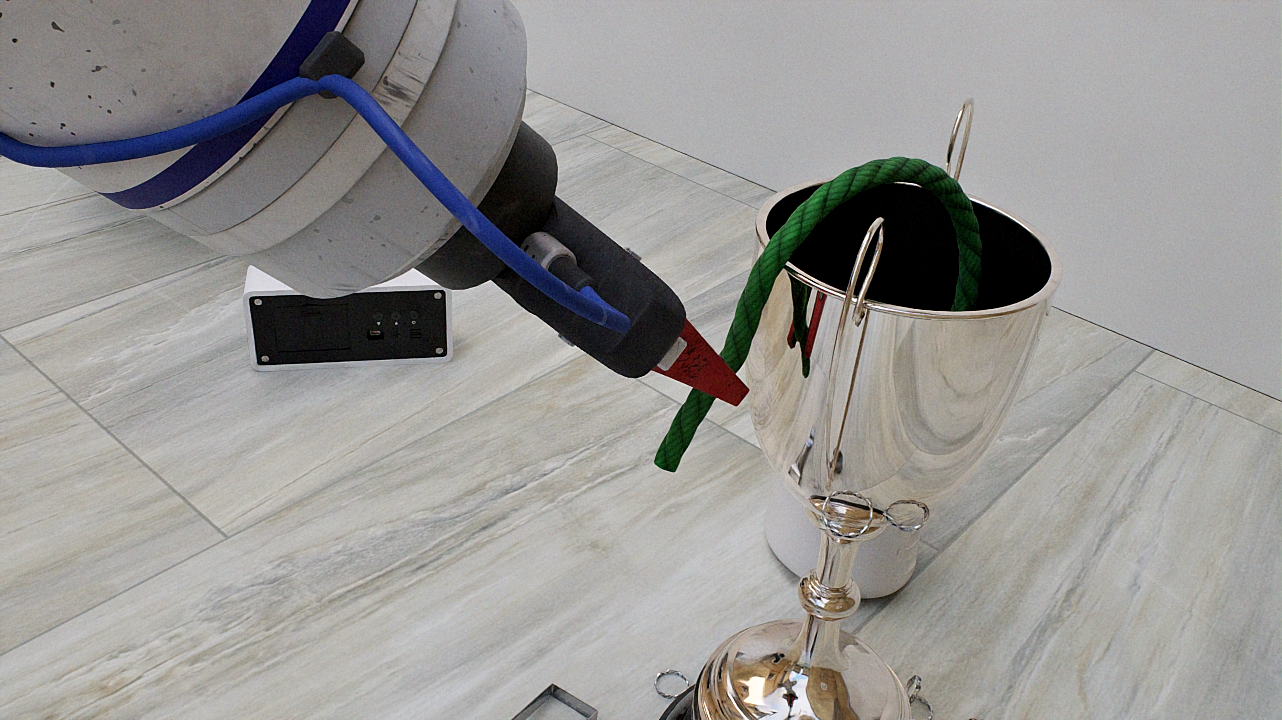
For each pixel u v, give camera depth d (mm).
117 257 1004
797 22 1126
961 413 407
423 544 731
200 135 227
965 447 421
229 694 622
